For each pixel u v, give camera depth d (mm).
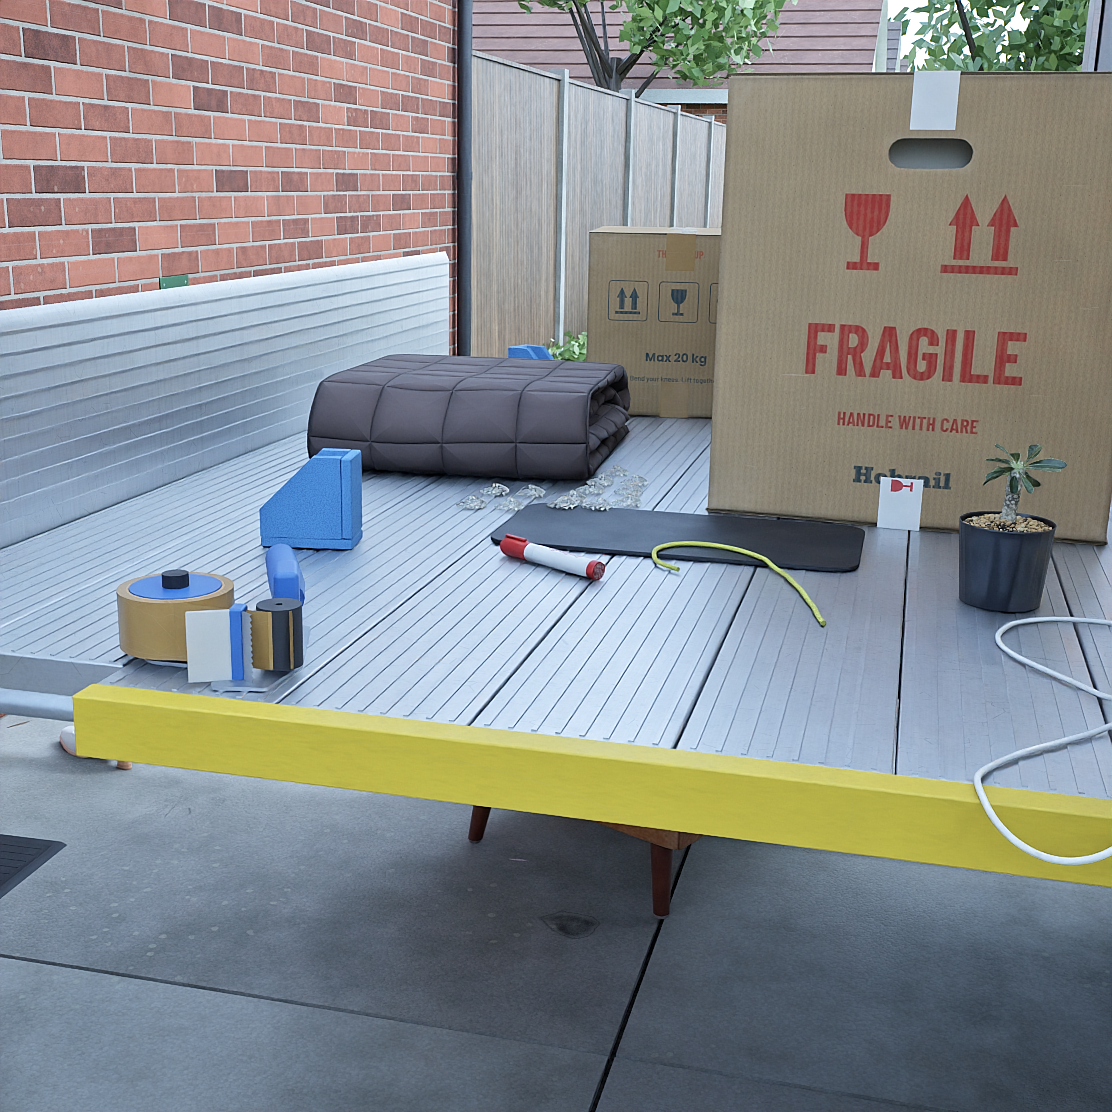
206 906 2559
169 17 3884
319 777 1060
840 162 1604
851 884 2688
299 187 4762
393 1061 2124
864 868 2752
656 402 2432
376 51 5317
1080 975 2399
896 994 2328
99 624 1271
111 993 2286
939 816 951
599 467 2008
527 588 1410
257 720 1061
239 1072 2092
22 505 1543
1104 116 1516
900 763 1003
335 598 1363
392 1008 2258
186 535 1586
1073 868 938
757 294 1666
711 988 2333
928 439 1647
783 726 1066
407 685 1135
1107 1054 2184
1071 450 1605
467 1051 2152
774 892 2651
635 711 1090
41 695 1113
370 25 5242
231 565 1469
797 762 1001
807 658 1220
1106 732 1069
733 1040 2194
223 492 1796
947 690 1150
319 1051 2145
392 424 1898
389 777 1046
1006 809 939
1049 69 8950
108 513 1674
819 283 1642
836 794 965
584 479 1923
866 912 2587
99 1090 2047
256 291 2042
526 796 1022
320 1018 2228
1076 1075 2130
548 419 1868
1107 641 1284
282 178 4632
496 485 1826
